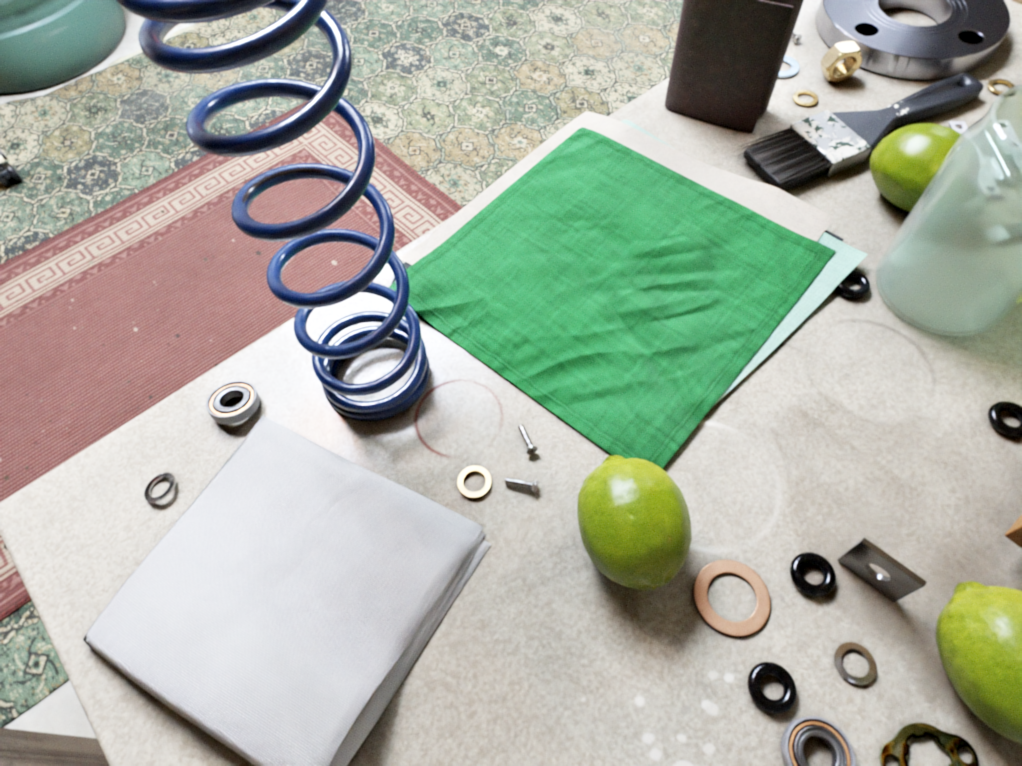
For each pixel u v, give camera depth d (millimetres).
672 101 552
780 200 488
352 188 277
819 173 507
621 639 347
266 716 312
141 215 1636
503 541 376
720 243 475
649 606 355
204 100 271
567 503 387
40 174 1733
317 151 1732
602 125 546
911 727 319
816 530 373
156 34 228
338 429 417
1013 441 396
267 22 2050
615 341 436
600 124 548
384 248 319
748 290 455
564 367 427
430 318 454
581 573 366
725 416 412
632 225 485
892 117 526
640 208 493
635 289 455
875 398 414
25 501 401
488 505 388
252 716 313
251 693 317
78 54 1903
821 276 458
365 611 353
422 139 1749
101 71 1951
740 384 423
